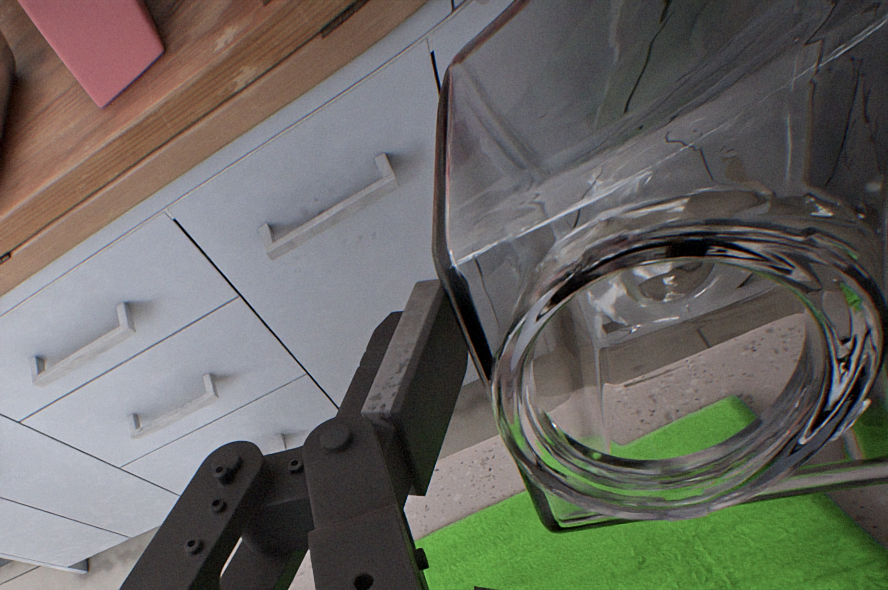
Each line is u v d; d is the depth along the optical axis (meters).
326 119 0.590
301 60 0.509
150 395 0.920
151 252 0.681
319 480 0.088
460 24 0.547
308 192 0.663
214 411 1.003
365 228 0.731
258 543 0.105
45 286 0.688
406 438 0.097
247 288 0.770
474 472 0.260
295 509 0.097
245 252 0.716
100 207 0.584
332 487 0.087
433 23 0.539
